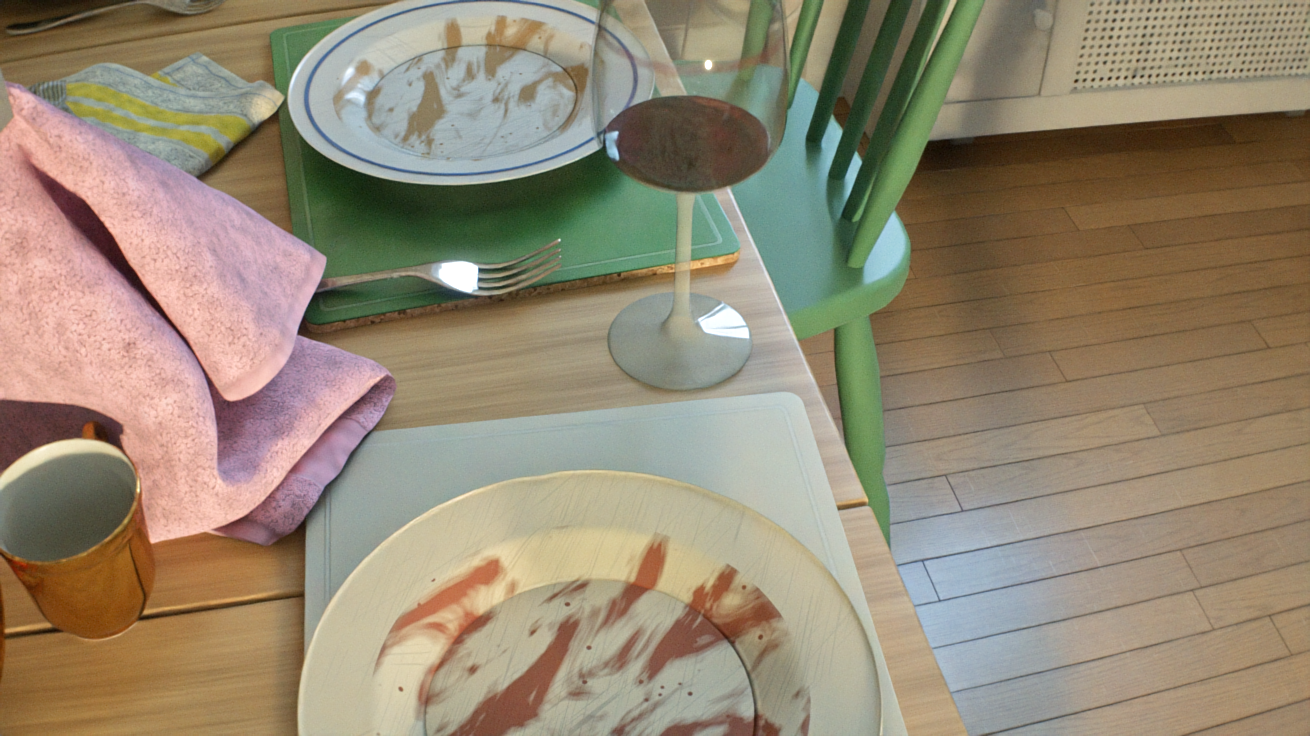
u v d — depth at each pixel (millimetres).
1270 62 2245
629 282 683
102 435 536
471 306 668
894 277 1164
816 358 1760
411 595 514
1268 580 1508
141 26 866
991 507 1586
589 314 665
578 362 641
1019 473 1624
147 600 522
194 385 520
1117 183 2056
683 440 599
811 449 597
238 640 525
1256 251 1948
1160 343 1796
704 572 530
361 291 665
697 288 681
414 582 518
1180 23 1957
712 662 508
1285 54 2040
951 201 2007
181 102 772
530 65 801
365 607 507
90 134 504
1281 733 1360
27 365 509
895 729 497
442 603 517
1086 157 2103
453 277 665
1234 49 2015
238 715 500
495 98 775
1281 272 1915
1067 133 2150
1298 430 1683
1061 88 1979
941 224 1966
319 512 565
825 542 560
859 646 498
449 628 515
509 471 584
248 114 762
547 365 640
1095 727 1371
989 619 1471
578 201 719
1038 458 1644
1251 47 2016
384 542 527
